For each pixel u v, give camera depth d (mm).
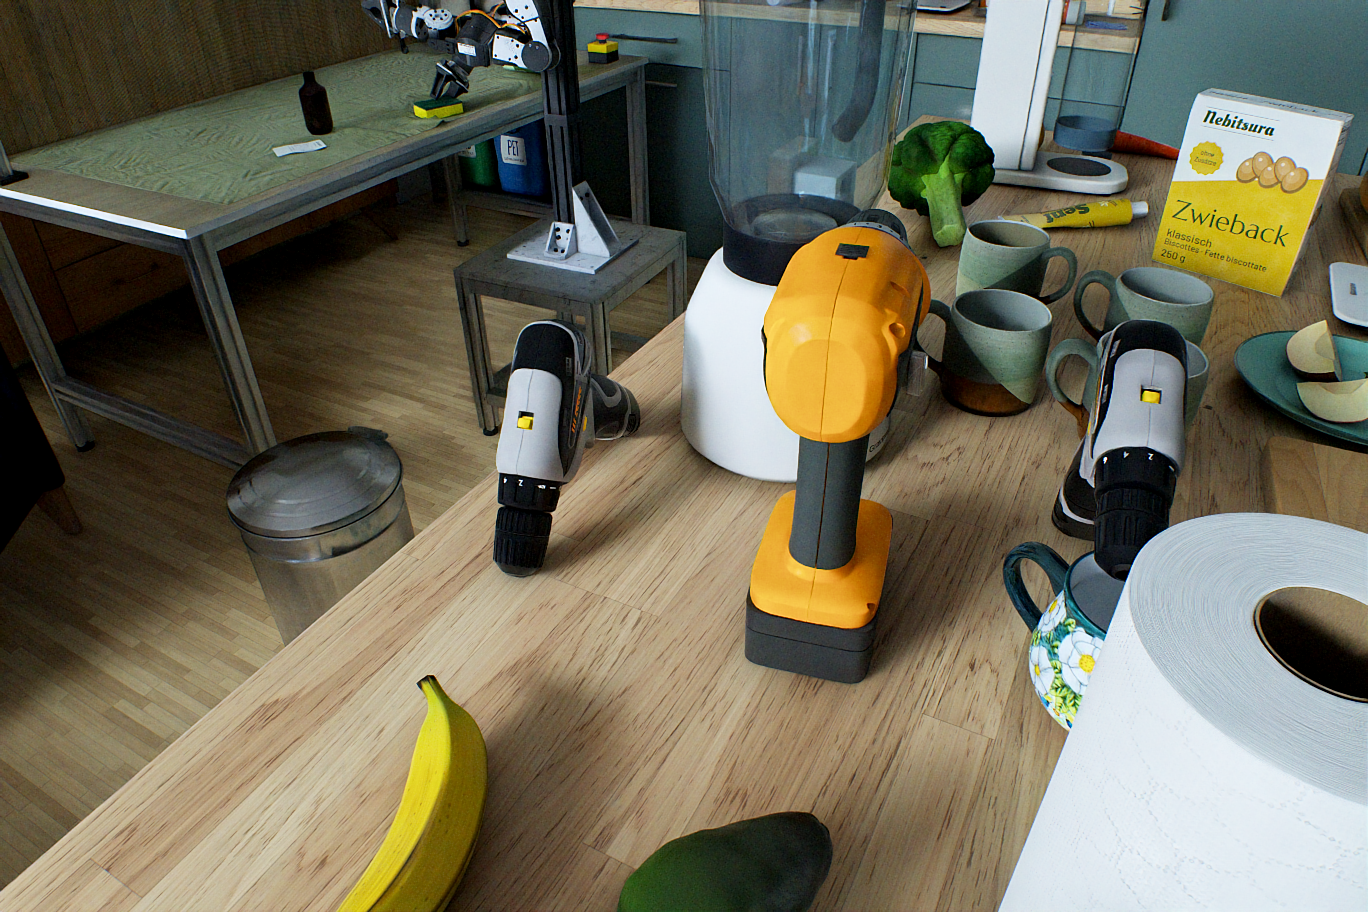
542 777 464
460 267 2125
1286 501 614
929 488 667
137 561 1971
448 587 584
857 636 490
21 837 1403
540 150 3634
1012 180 1232
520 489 569
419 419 2451
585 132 3235
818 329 381
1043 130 1331
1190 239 984
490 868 422
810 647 504
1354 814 191
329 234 3630
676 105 3011
